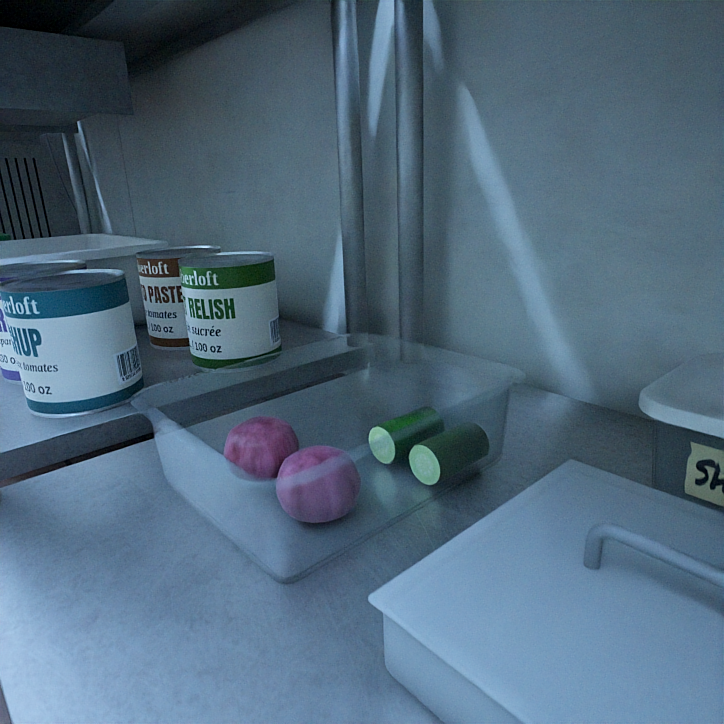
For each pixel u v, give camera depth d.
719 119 0.566
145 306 1.034
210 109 1.321
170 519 0.499
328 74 0.985
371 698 0.318
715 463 0.437
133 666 0.346
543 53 0.686
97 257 1.096
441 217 0.868
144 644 0.362
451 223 0.856
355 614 0.380
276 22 1.060
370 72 0.909
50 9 1.104
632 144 0.633
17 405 0.786
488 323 0.848
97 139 1.950
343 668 0.338
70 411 0.734
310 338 1.071
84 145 2.070
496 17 0.721
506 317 0.820
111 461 0.611
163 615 0.386
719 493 0.442
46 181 2.089
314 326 1.205
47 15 1.140
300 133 1.084
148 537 0.474
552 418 0.676
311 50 1.004
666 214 0.624
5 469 0.651
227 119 1.274
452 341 0.912
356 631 0.366
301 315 1.234
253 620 0.379
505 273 0.804
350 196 0.919
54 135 2.075
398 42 0.762
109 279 0.730
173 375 0.888
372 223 0.990
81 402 0.734
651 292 0.656
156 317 1.017
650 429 0.637
